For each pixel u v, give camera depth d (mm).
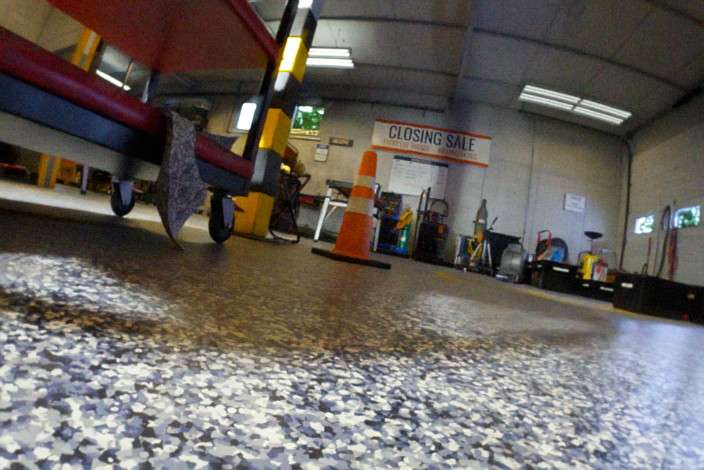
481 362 229
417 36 4961
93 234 432
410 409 138
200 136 617
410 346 247
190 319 198
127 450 69
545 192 6201
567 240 6016
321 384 150
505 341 316
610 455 96
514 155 6412
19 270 172
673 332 629
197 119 7835
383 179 7059
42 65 276
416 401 148
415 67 5981
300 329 237
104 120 400
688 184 3477
